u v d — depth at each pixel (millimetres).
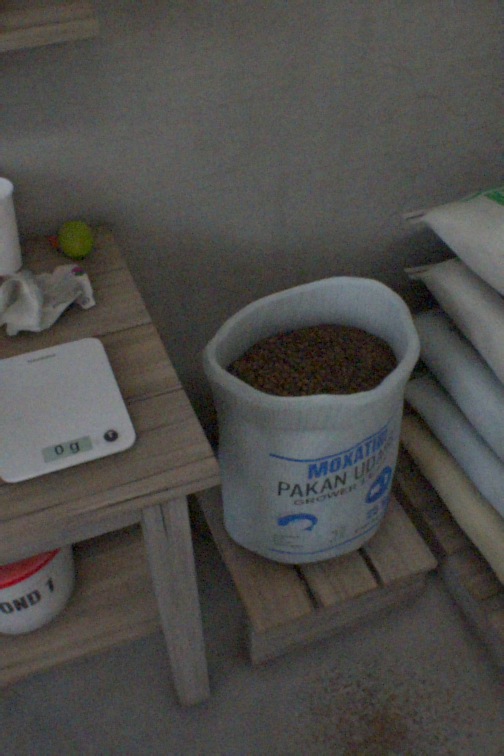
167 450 912
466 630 1532
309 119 1311
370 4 1207
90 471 889
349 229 1522
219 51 1165
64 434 908
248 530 1338
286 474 1184
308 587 1417
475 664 1479
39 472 866
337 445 1155
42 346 1053
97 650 1278
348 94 1307
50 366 996
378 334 1326
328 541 1343
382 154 1425
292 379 1241
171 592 1103
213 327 1561
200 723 1399
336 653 1499
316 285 1294
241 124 1267
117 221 1302
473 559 1541
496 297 1282
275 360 1271
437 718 1402
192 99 1202
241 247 1446
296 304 1306
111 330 1077
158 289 1438
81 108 1142
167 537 1002
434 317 1494
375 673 1468
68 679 1461
